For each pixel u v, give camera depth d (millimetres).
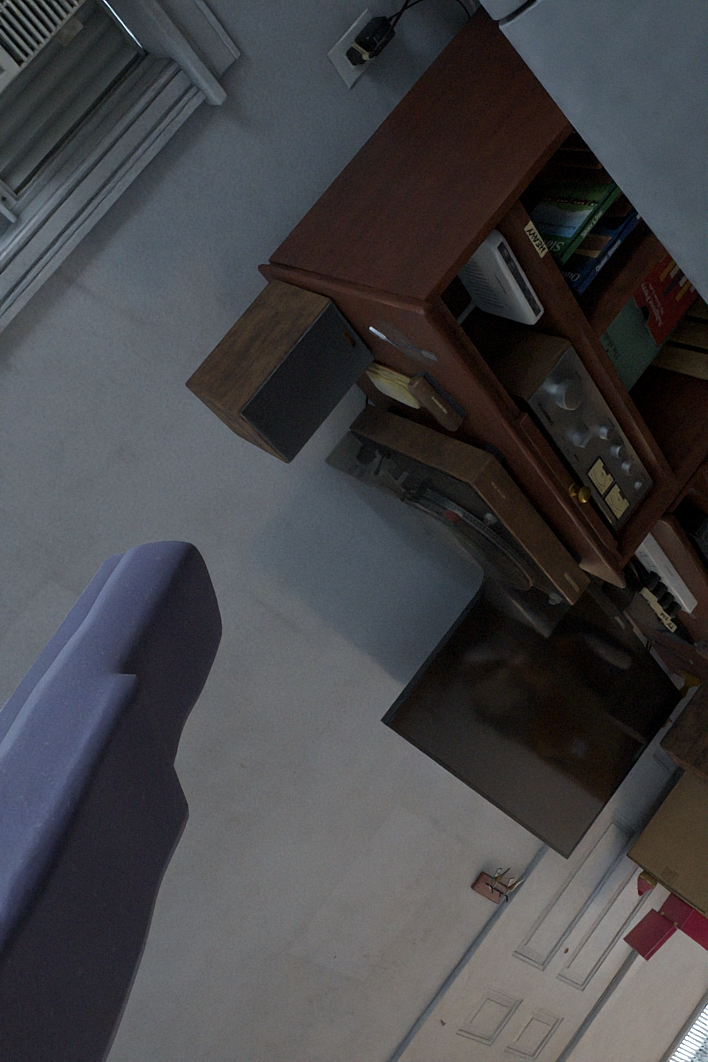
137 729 90
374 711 2308
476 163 1421
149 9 1410
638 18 533
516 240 1416
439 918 2789
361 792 2384
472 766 2208
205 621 123
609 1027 3778
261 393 1449
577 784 2515
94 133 1503
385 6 1683
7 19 1249
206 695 1982
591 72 553
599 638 2337
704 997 4261
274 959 2408
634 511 1854
